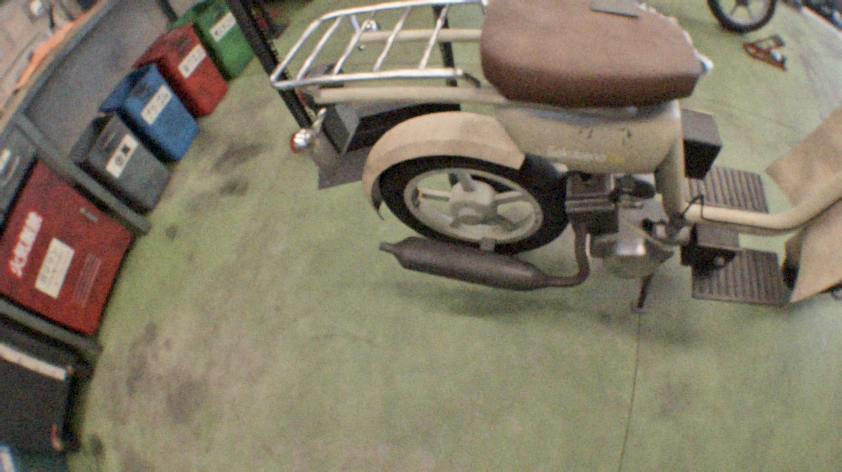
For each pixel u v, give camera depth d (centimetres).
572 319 83.7
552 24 34.2
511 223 82.9
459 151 57.8
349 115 71.9
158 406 90.2
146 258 120.2
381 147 66.3
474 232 90.5
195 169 137.6
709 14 136.1
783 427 53.2
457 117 58.7
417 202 78.0
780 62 108.9
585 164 45.5
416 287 95.4
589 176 57.2
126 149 112.1
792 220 46.6
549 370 79.3
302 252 106.9
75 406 93.8
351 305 96.2
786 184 52.4
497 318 87.7
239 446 81.7
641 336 77.8
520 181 62.7
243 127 143.2
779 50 116.9
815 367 56.3
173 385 93.1
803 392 54.9
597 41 32.1
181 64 128.3
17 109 56.9
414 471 73.5
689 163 51.1
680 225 50.5
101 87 126.7
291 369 90.4
